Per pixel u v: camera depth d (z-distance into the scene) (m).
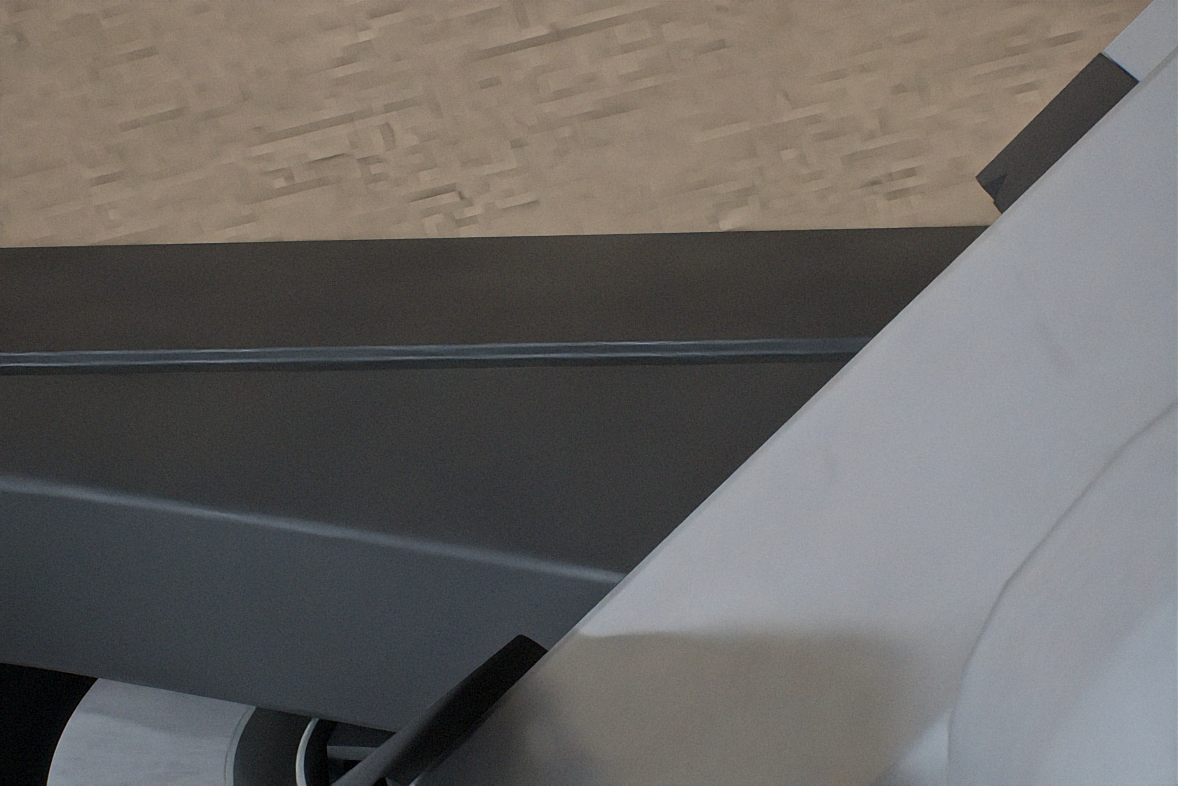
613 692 0.093
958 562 0.077
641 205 0.179
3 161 0.183
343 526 0.146
